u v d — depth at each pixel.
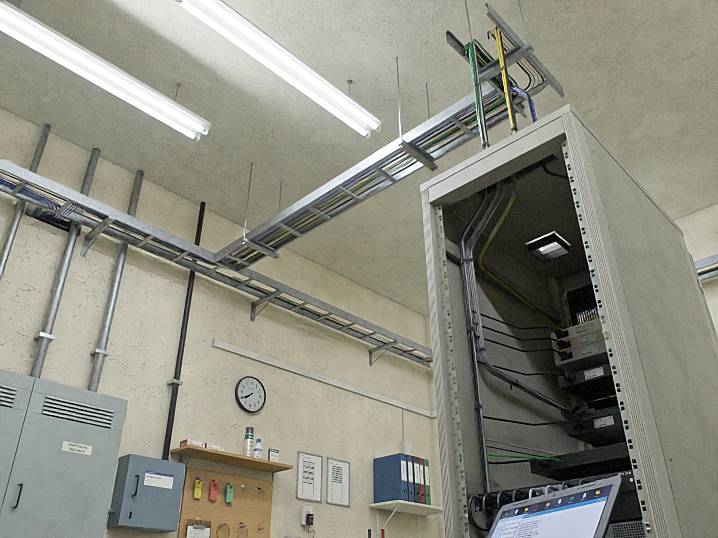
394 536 4.639
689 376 1.734
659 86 3.400
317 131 3.713
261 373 4.252
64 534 2.833
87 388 3.318
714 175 4.095
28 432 2.876
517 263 2.505
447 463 1.656
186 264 3.982
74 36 3.084
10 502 2.716
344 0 2.919
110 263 3.690
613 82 3.375
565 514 1.037
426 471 4.725
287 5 2.941
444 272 1.963
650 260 1.867
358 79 3.354
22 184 3.197
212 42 3.128
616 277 1.551
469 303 2.005
